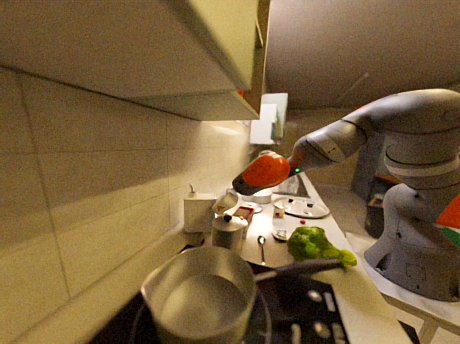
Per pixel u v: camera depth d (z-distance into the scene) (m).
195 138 0.688
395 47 1.463
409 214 0.531
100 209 0.358
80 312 0.304
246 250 0.496
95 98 0.321
